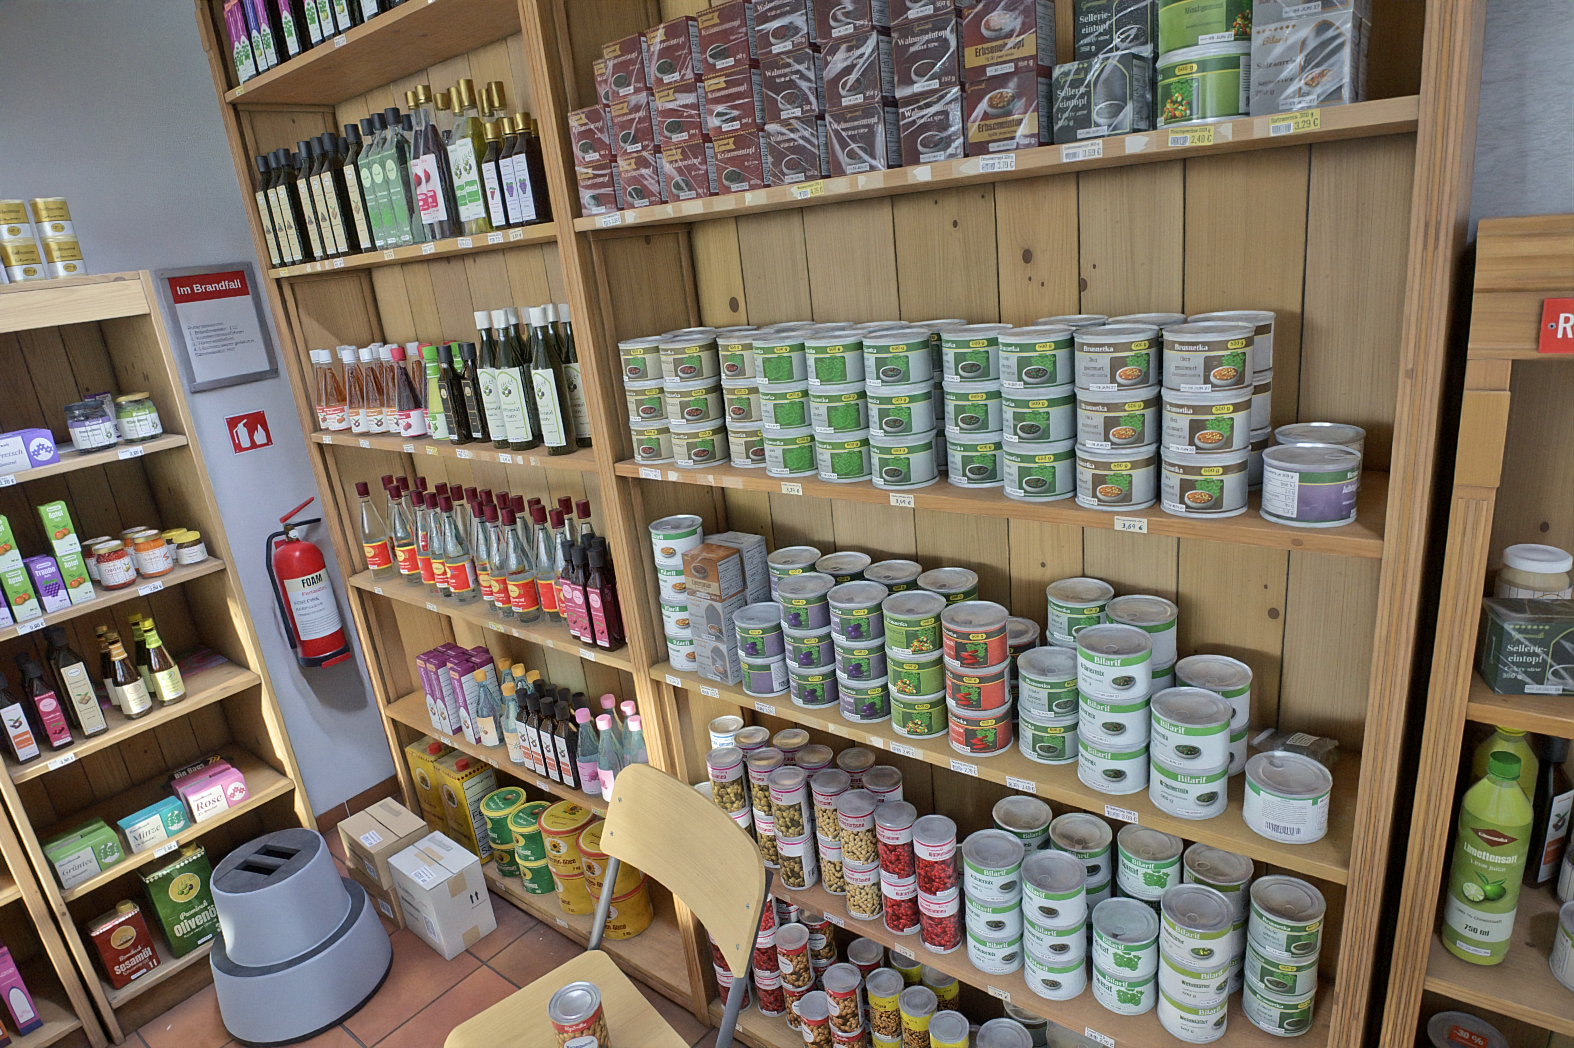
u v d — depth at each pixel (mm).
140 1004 2264
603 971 1483
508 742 2317
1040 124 1060
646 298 1723
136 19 2379
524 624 2121
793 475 1465
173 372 2173
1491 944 1042
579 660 2498
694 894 1384
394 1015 2241
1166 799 1220
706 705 1980
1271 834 1147
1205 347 1021
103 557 2134
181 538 2262
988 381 1253
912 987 1788
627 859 1511
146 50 2407
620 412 1695
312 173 2110
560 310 1809
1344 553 978
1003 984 1504
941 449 1404
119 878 2554
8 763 2061
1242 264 1207
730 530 1973
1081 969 1457
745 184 1335
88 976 2149
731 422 1554
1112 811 1259
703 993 2078
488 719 2398
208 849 2740
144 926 2275
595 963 1501
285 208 2218
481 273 2245
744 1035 2029
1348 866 1087
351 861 2639
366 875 2577
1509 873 1010
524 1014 1410
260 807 2814
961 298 1475
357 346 2565
